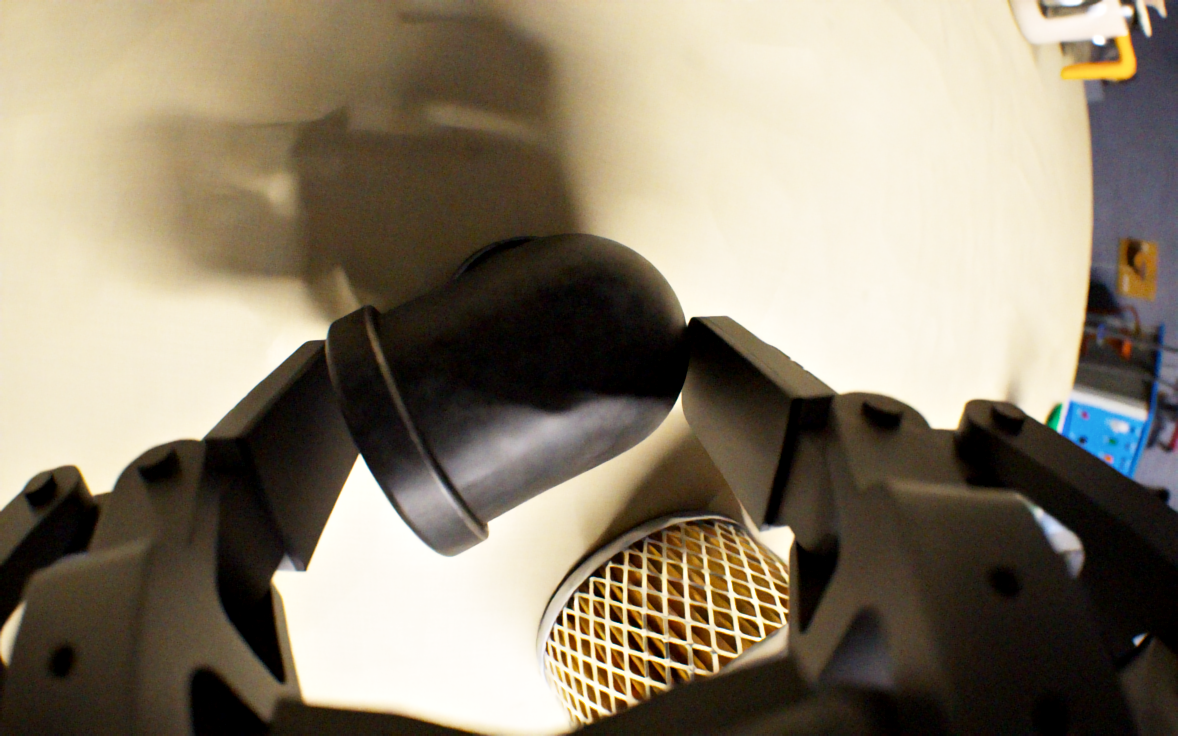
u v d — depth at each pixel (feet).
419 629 0.403
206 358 0.278
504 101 0.339
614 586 0.424
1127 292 3.635
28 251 0.171
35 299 0.183
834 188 0.521
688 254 0.446
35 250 0.175
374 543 0.368
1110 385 2.833
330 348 0.186
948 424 0.824
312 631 0.353
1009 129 0.794
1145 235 3.303
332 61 0.271
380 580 0.377
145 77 0.197
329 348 0.187
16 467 0.182
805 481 0.169
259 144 0.263
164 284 0.250
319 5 0.251
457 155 0.334
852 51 0.496
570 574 0.467
